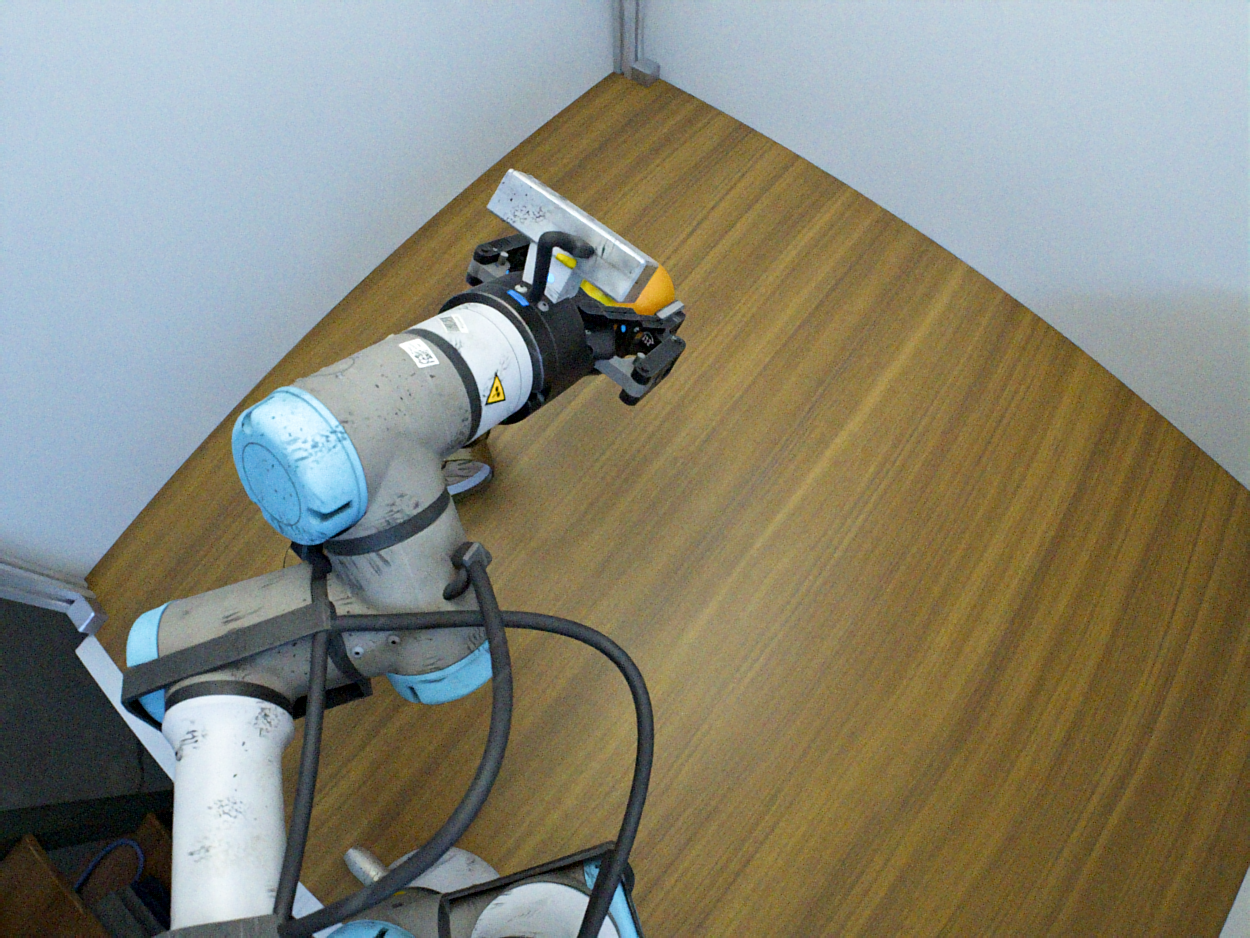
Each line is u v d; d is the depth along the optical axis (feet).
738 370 2.380
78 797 4.433
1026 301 2.481
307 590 0.977
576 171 2.677
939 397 2.360
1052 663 2.046
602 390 2.349
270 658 0.949
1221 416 2.136
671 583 2.134
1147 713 1.980
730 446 2.286
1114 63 1.561
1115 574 2.145
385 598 0.954
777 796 1.921
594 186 2.650
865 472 2.262
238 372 2.231
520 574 2.138
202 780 0.814
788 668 2.049
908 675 2.040
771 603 2.115
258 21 1.459
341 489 0.835
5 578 1.676
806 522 2.203
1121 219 1.913
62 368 1.594
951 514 2.215
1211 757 1.921
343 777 1.918
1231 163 1.522
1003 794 1.909
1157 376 2.248
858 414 2.332
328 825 1.867
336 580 0.981
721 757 1.961
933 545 2.180
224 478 2.229
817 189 2.667
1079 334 2.400
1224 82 1.392
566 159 2.700
